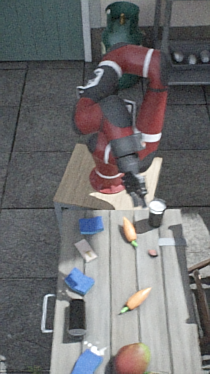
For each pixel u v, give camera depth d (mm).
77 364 1399
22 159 2753
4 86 3238
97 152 1735
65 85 3234
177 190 2571
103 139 1723
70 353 1448
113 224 1780
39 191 2582
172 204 2505
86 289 1568
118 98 1190
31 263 2271
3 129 2936
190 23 3170
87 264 1663
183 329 1494
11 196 2562
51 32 3230
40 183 2622
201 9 3081
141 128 1612
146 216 1804
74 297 1577
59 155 2770
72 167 2130
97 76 1392
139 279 1619
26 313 2095
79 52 3373
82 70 3350
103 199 1999
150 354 1360
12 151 2811
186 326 1501
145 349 1346
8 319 2077
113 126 1191
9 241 2360
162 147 2802
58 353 1449
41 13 3105
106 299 1570
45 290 2171
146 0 3025
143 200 1224
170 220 1789
